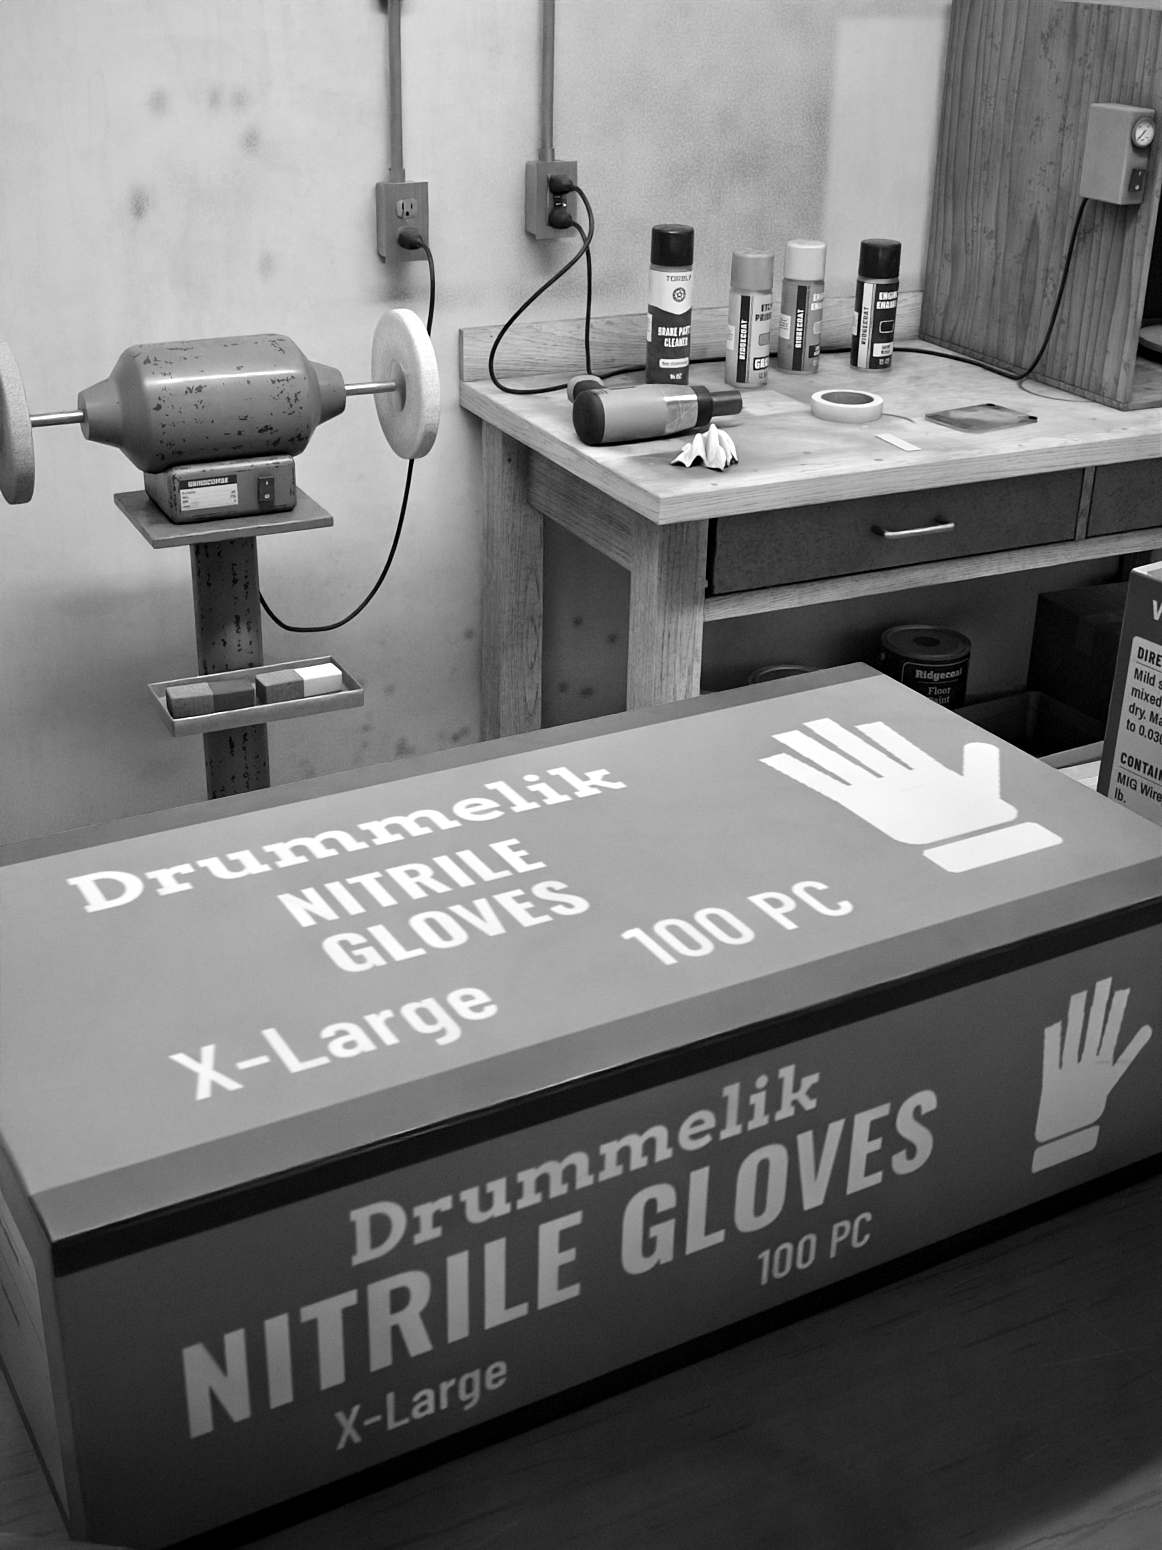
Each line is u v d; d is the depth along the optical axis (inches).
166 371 91.33
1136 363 119.33
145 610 110.65
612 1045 11.77
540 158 109.61
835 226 121.12
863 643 136.27
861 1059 12.66
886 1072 12.85
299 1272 10.89
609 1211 12.01
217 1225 10.45
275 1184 10.55
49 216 99.32
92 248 100.98
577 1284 12.13
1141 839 14.47
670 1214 12.31
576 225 107.73
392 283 109.34
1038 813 14.84
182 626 112.11
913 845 14.30
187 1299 10.55
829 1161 12.92
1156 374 116.72
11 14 94.56
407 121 105.86
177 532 93.14
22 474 88.78
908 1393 12.88
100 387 91.95
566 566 122.40
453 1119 11.05
